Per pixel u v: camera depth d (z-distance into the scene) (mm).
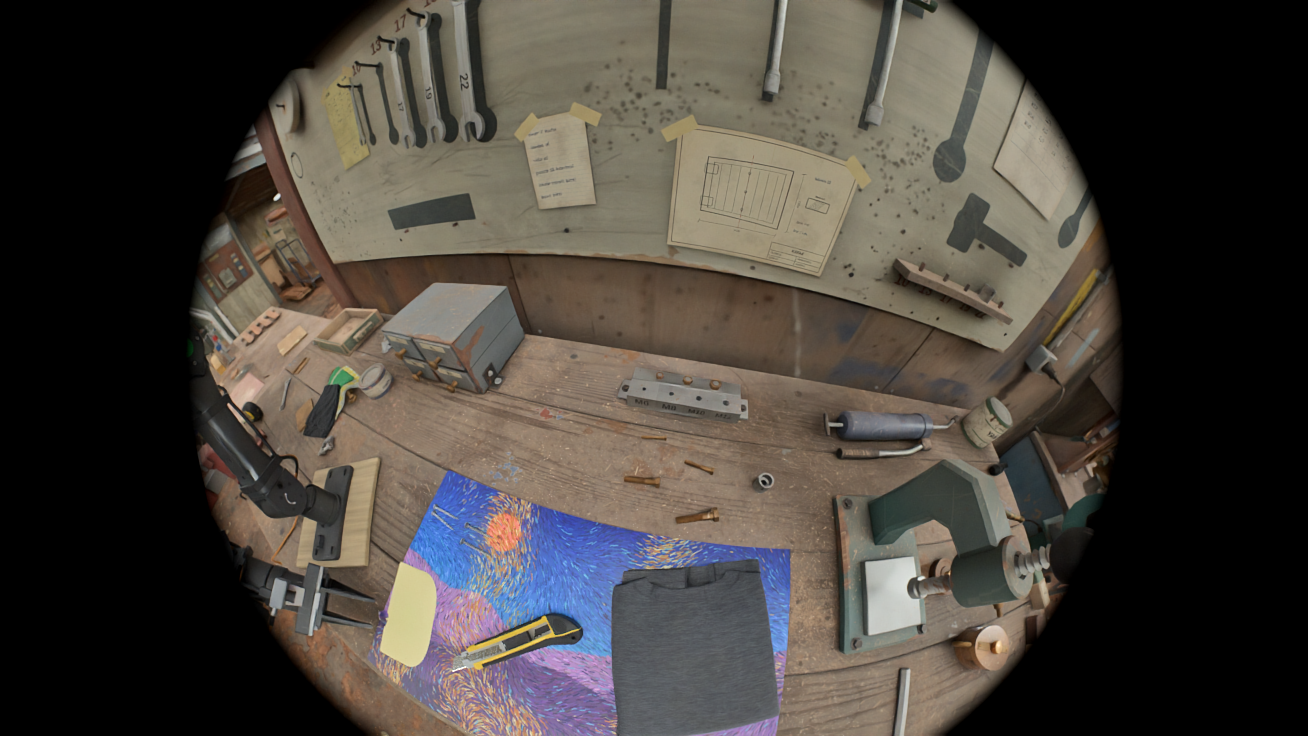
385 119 261
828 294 422
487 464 394
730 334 563
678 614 254
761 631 229
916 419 418
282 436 324
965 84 116
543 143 319
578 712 167
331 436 358
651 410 492
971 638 140
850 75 181
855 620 223
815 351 546
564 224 423
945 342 432
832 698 163
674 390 484
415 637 185
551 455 419
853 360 538
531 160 340
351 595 162
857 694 157
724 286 484
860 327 474
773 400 519
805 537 335
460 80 219
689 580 295
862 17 119
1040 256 202
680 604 265
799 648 223
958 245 277
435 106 244
